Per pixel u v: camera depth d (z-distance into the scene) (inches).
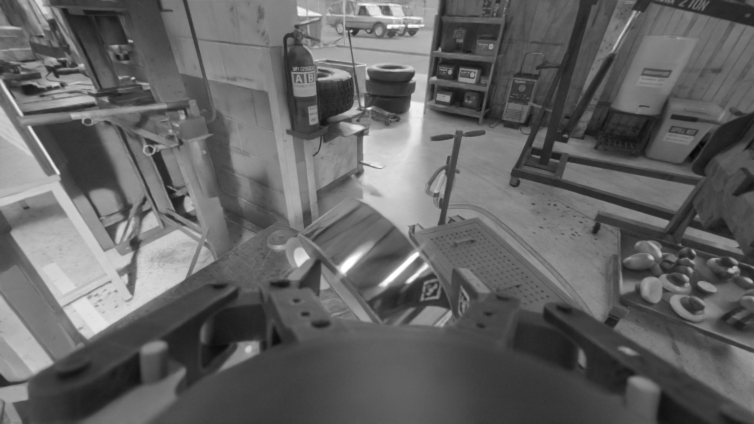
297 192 71.75
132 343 2.68
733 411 2.15
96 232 74.96
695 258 69.88
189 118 50.80
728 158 55.84
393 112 183.76
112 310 62.74
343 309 23.09
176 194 88.70
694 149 132.73
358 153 111.54
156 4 44.70
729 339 51.09
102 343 2.65
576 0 139.88
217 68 64.44
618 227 83.41
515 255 69.00
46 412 2.08
